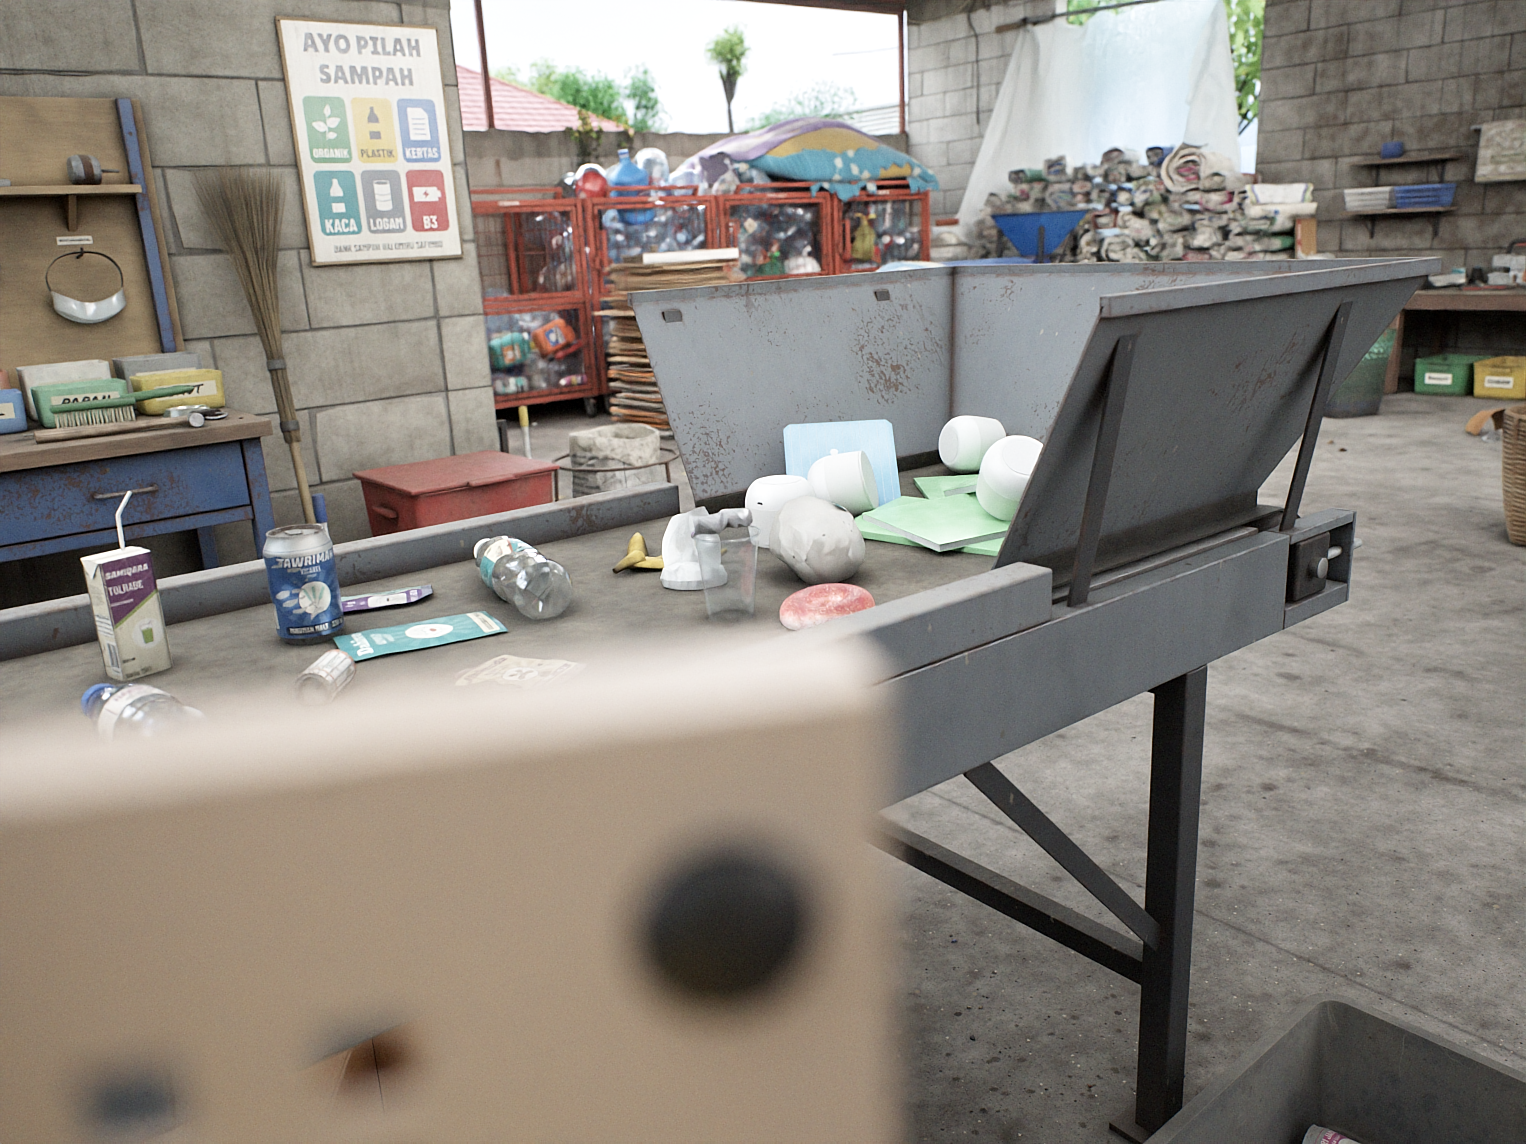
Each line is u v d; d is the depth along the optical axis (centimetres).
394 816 9.7
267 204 304.7
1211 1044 174.4
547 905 10.2
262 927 9.7
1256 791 249.4
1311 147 835.3
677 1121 11.0
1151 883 147.8
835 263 946.3
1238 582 140.5
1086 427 118.0
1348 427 650.2
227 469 255.1
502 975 10.2
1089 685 125.4
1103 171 885.2
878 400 189.2
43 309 282.2
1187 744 140.2
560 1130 10.8
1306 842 228.3
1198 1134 137.8
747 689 10.3
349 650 115.7
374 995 10.0
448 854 9.8
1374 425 652.0
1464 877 213.8
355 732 9.9
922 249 1000.9
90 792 9.1
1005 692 116.7
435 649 116.3
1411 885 212.1
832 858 10.6
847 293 191.3
